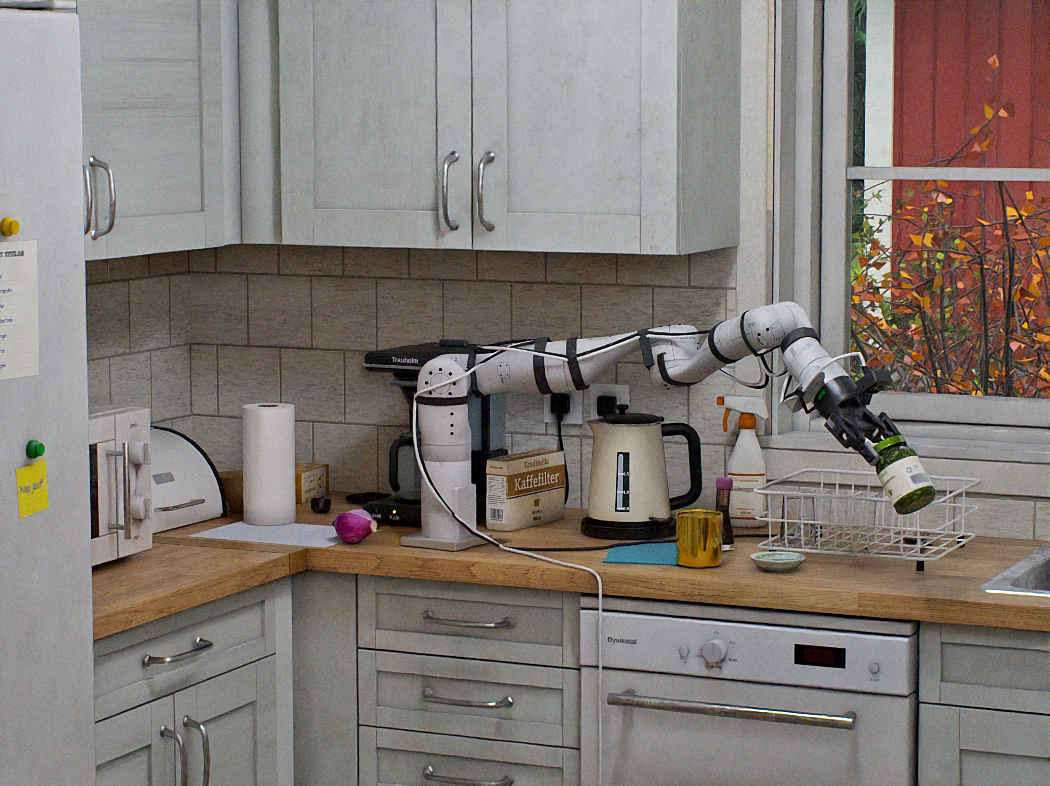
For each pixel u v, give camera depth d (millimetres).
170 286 5558
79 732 4116
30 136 3927
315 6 5060
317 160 5093
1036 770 4371
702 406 5171
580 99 4853
